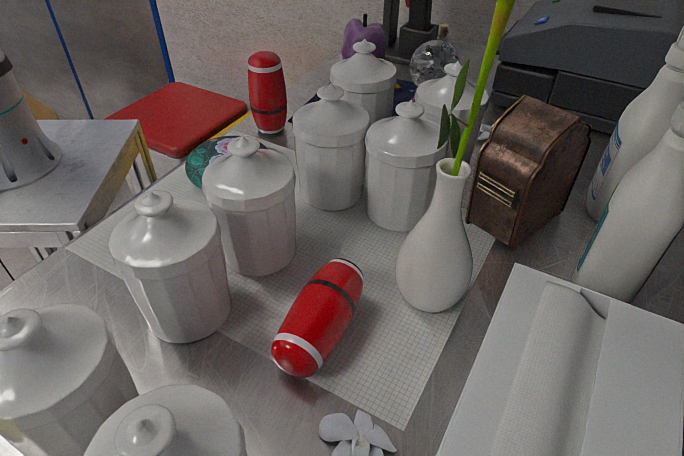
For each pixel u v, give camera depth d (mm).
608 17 664
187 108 1382
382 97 628
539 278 418
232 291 492
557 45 681
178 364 429
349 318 431
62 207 758
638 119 501
